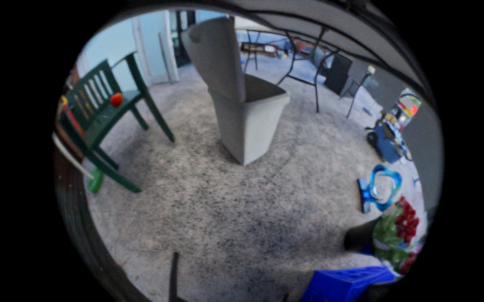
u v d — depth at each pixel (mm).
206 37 142
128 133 749
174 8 71
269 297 261
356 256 322
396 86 136
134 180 525
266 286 303
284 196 563
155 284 208
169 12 1487
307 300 201
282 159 689
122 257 220
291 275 332
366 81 3677
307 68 2527
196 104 977
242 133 418
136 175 546
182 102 1004
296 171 649
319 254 382
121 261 197
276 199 553
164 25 564
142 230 376
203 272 326
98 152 337
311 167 670
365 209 471
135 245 311
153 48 868
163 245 364
